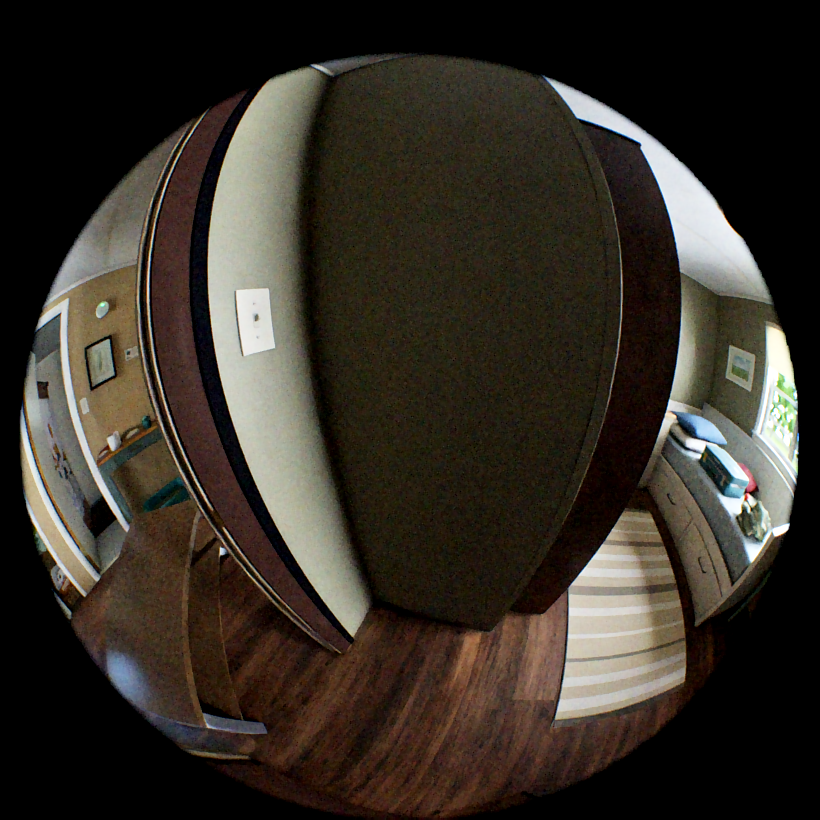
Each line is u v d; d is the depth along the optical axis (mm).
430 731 397
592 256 218
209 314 228
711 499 603
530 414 377
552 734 248
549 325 302
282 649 693
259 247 270
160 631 298
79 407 463
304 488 510
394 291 366
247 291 282
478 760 227
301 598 488
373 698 542
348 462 595
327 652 722
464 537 567
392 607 955
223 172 117
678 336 261
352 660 701
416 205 274
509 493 462
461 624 843
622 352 352
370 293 381
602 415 320
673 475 1082
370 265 355
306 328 436
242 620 775
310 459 520
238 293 268
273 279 325
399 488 569
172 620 366
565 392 337
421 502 564
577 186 157
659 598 612
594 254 215
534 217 224
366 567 845
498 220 249
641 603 653
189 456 244
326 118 156
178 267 153
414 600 852
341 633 686
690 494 838
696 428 909
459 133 161
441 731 393
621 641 527
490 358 363
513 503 469
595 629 653
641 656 384
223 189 143
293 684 545
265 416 386
